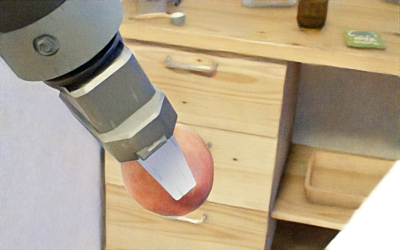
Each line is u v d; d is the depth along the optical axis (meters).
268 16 1.823
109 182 1.965
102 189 2.020
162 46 1.736
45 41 0.400
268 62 1.684
